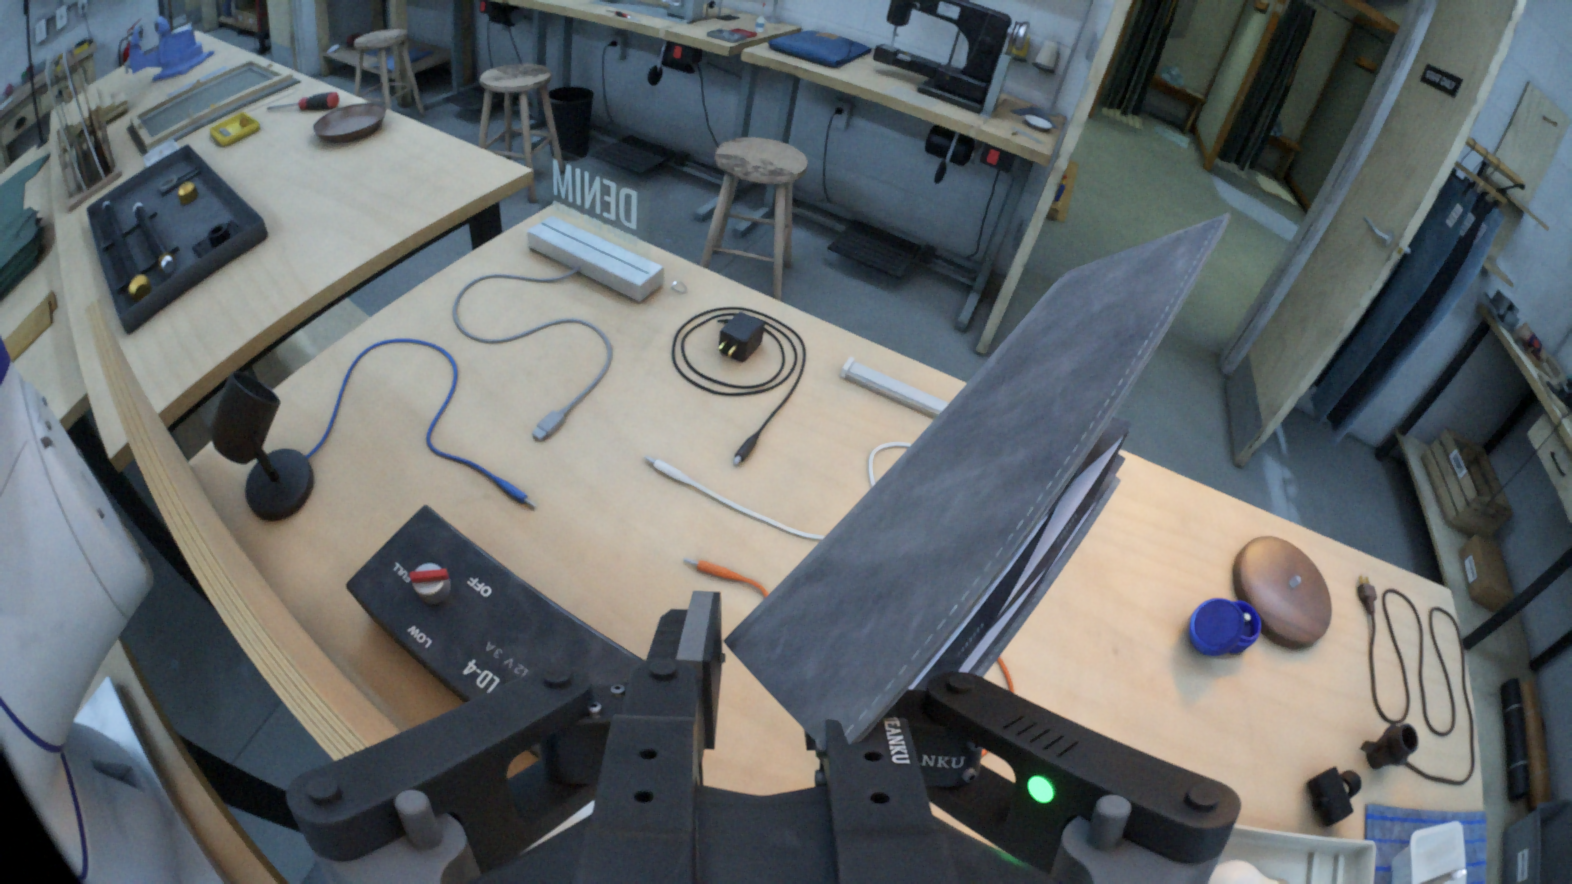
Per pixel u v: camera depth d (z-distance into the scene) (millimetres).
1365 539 1889
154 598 714
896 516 130
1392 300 1728
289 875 480
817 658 100
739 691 419
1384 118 1734
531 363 615
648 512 521
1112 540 613
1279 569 591
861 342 772
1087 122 5191
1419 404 2126
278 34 2814
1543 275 1644
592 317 693
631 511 517
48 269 419
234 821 182
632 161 2549
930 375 754
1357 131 1873
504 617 360
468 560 382
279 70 926
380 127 854
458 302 653
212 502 351
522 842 67
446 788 57
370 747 56
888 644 91
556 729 79
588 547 478
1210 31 5629
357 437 477
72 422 333
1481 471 1914
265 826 530
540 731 76
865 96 1926
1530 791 794
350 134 784
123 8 1282
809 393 685
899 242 2492
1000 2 2098
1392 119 1617
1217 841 56
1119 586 568
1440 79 1326
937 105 1931
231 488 377
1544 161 1441
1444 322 1973
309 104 848
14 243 339
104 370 202
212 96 830
